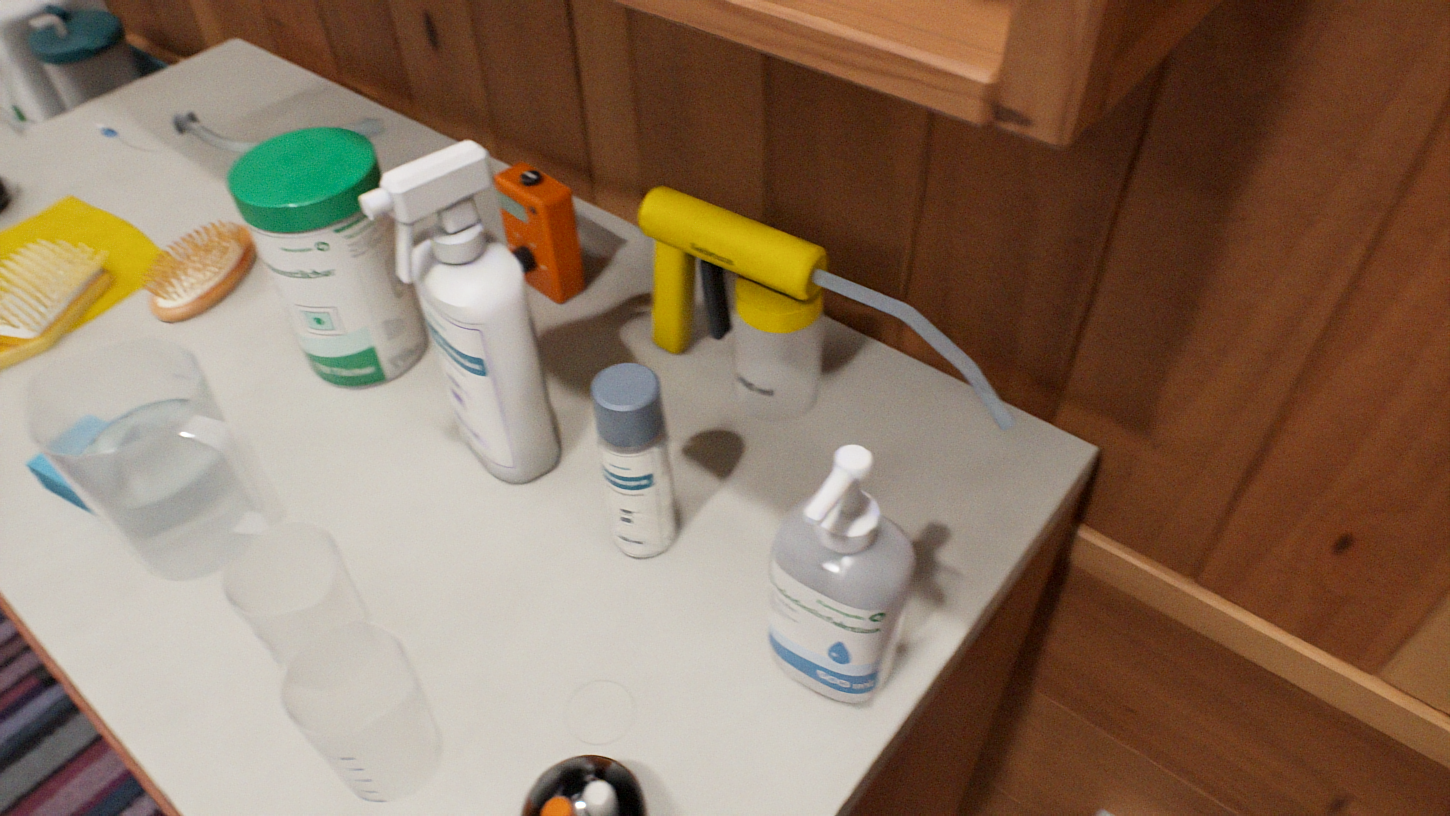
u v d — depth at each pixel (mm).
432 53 1064
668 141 901
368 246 734
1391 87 505
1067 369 760
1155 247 649
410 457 762
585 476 744
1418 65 491
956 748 911
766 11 385
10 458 773
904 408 783
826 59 379
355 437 779
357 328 770
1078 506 835
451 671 633
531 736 600
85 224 997
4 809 1485
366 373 803
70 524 725
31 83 1305
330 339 773
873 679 584
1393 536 656
